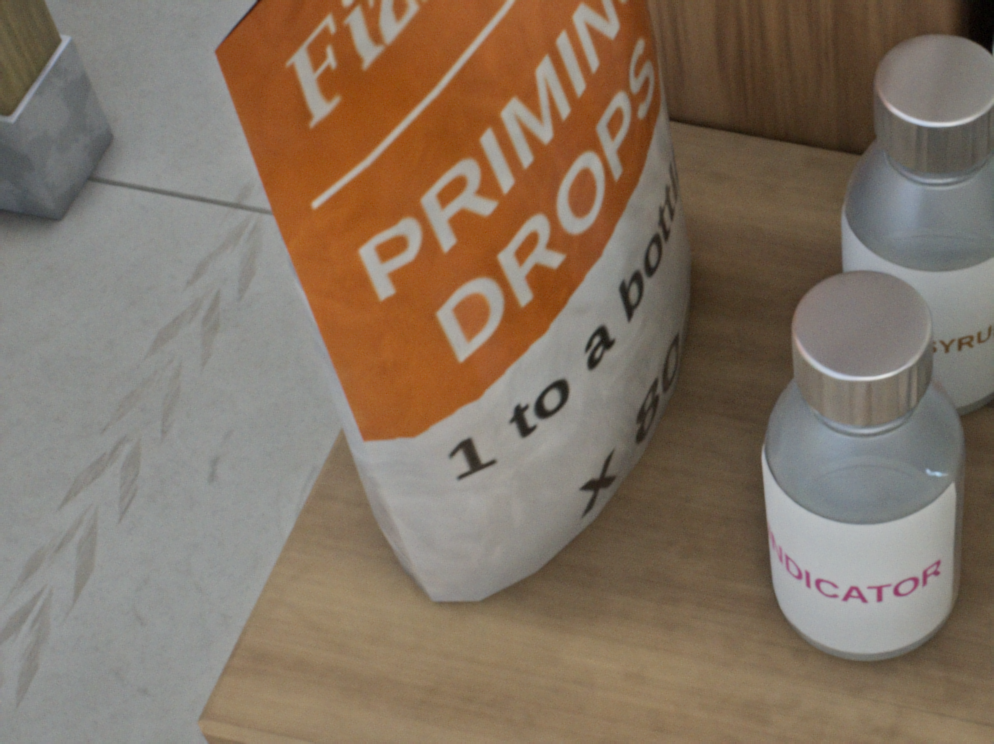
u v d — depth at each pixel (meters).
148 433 2.217
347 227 0.424
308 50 0.401
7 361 2.272
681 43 0.616
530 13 0.456
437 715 0.518
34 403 2.239
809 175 0.626
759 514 0.554
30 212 2.392
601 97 0.488
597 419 0.524
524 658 0.528
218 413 2.233
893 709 0.520
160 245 2.371
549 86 0.467
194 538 2.140
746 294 0.599
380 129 0.422
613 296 0.511
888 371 0.447
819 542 0.484
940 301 0.528
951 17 0.586
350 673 0.525
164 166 2.443
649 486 0.559
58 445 2.207
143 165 2.443
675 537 0.549
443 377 0.467
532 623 0.534
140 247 2.369
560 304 0.490
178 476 2.185
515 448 0.500
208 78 2.528
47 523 2.150
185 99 2.507
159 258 2.360
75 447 2.206
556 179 0.476
